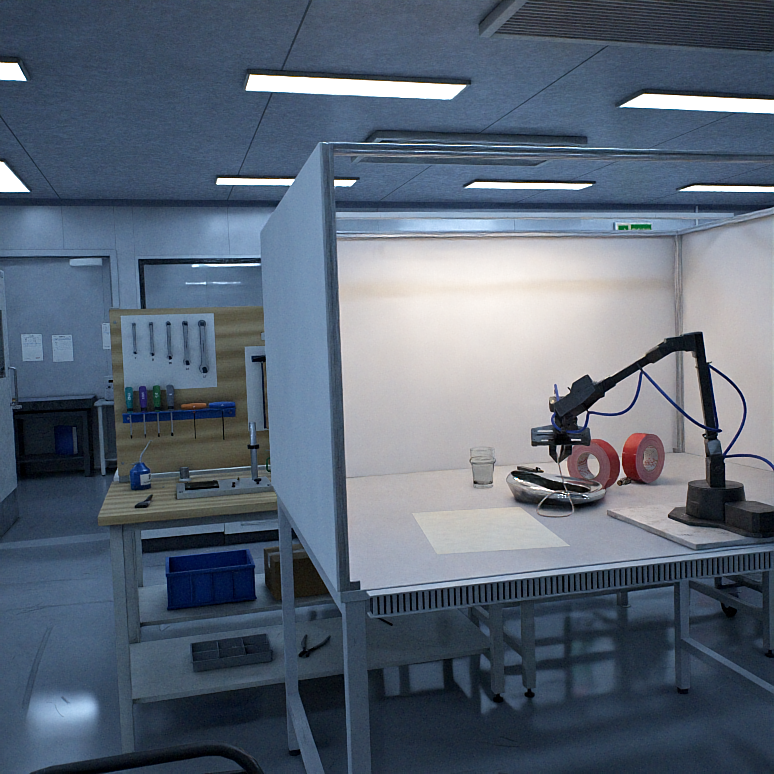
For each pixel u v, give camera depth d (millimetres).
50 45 2808
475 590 1544
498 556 1714
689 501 1921
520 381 2885
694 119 4132
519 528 1951
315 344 1616
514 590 1564
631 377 2990
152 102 3509
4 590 4693
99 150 4330
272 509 2730
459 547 1797
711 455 1872
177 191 5569
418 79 3302
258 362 3323
